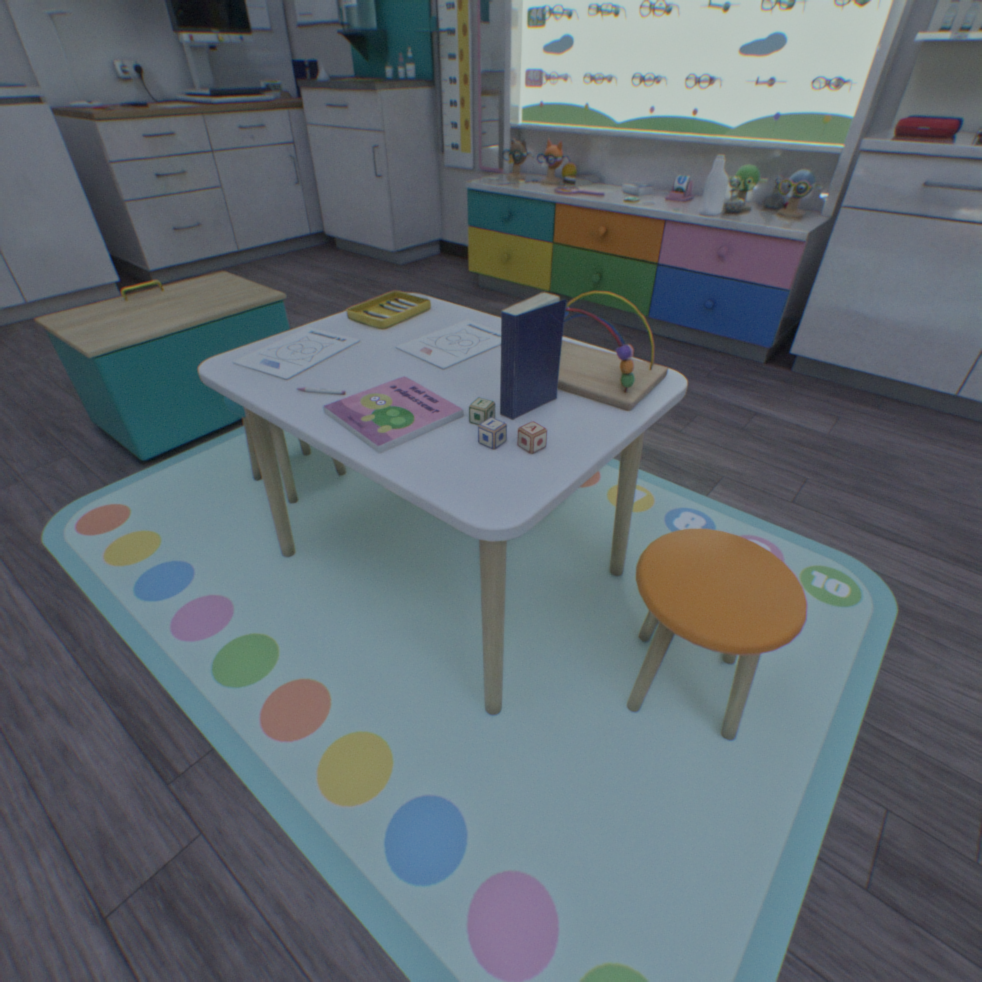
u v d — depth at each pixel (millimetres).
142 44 3035
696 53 2218
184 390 1733
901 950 796
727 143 2228
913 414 1987
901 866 879
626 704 1097
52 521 1531
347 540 1470
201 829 921
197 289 1899
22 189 2470
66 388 2148
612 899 843
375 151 3039
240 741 1039
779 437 1868
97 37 2886
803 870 873
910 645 1208
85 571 1382
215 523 1524
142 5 2972
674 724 1064
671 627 885
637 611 1281
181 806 950
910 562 1406
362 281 3169
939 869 875
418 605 1296
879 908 835
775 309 2139
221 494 1625
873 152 1746
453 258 3529
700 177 2419
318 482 1670
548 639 1220
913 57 1883
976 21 1745
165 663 1172
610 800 956
